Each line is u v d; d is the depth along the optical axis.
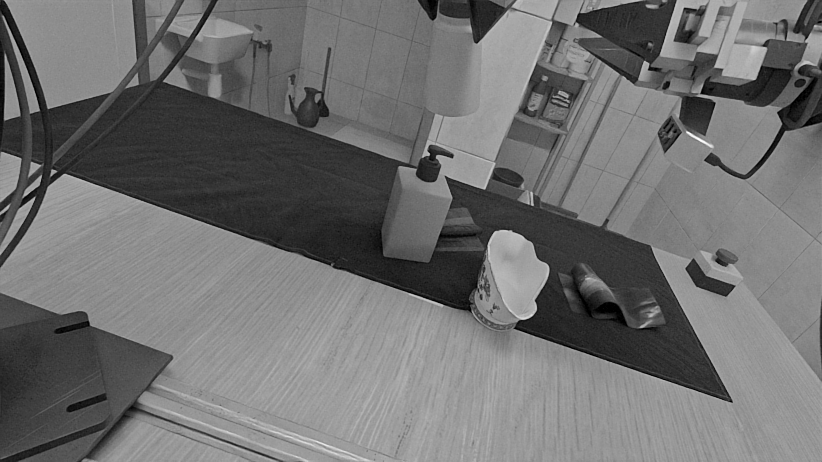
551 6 1.049
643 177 2.864
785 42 0.282
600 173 2.913
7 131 0.671
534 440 0.464
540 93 2.608
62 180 0.610
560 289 0.724
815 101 0.265
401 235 0.642
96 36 1.190
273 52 2.560
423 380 0.491
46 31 1.057
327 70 2.856
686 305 0.796
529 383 0.531
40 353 0.350
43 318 0.387
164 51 1.714
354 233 0.697
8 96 1.026
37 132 0.691
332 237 0.672
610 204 3.005
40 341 0.358
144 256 0.533
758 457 0.530
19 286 0.448
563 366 0.572
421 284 0.634
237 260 0.572
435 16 0.404
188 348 0.443
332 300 0.558
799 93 0.298
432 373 0.503
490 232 0.824
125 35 1.274
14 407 0.311
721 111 2.410
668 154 0.329
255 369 0.444
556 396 0.525
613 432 0.502
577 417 0.506
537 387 0.529
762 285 1.697
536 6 1.055
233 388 0.420
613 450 0.481
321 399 0.436
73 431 0.309
